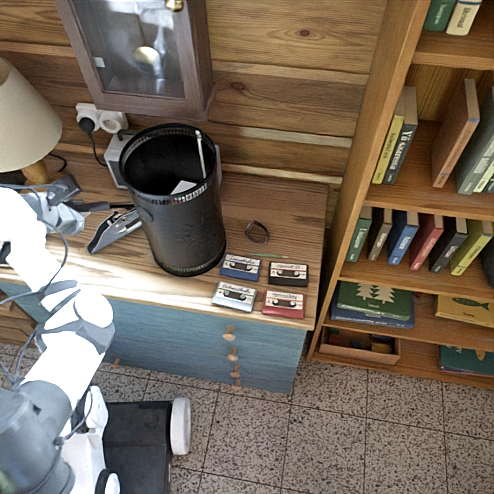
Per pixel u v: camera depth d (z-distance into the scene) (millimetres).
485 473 1656
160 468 1538
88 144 1372
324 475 1665
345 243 1060
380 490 1635
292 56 986
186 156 1065
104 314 823
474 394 1804
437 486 1637
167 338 1407
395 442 1718
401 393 1813
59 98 1224
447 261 1170
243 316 1110
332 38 933
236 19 935
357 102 1060
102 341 785
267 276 1165
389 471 1667
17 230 805
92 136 1245
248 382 1693
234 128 1210
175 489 1653
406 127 816
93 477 1339
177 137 1014
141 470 1536
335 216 1364
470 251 1120
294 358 1353
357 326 1518
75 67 1122
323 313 1424
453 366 1741
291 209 1277
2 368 675
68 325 788
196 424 1770
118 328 1408
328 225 1504
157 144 1021
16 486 555
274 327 1166
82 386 710
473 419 1755
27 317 1582
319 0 871
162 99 1000
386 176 934
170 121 1230
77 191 915
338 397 1811
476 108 797
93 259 1205
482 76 932
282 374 1521
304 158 1251
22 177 1584
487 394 1803
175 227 973
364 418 1766
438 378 1763
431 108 1022
